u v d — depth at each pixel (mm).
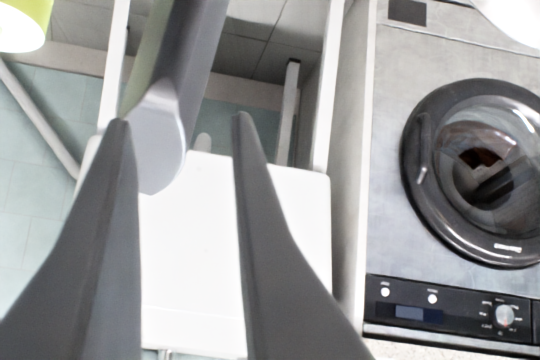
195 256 1434
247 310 92
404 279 1543
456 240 1557
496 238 1566
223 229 1468
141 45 208
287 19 1955
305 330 84
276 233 95
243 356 1899
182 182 1486
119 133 111
